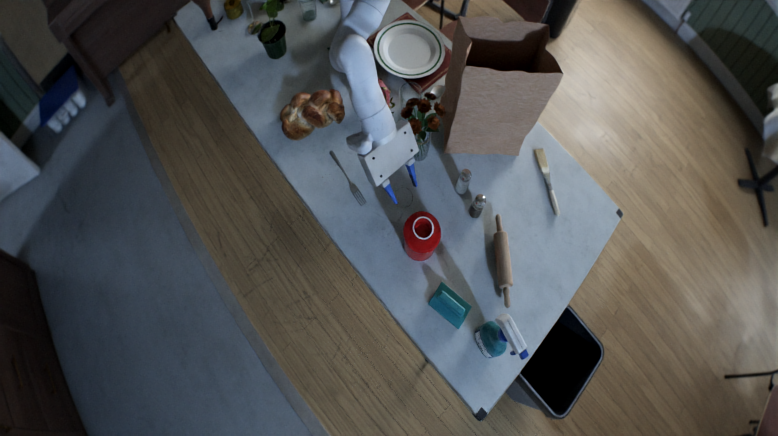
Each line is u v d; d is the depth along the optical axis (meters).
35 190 1.816
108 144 1.946
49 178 1.851
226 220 1.804
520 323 0.952
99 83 1.891
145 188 1.850
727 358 1.599
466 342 0.933
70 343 1.513
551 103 2.135
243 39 1.271
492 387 0.894
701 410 1.503
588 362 1.248
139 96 2.076
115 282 1.655
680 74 2.345
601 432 1.495
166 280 1.679
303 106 1.100
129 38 2.066
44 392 1.176
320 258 1.757
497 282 0.990
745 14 1.848
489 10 2.400
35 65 1.762
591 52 2.324
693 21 2.335
